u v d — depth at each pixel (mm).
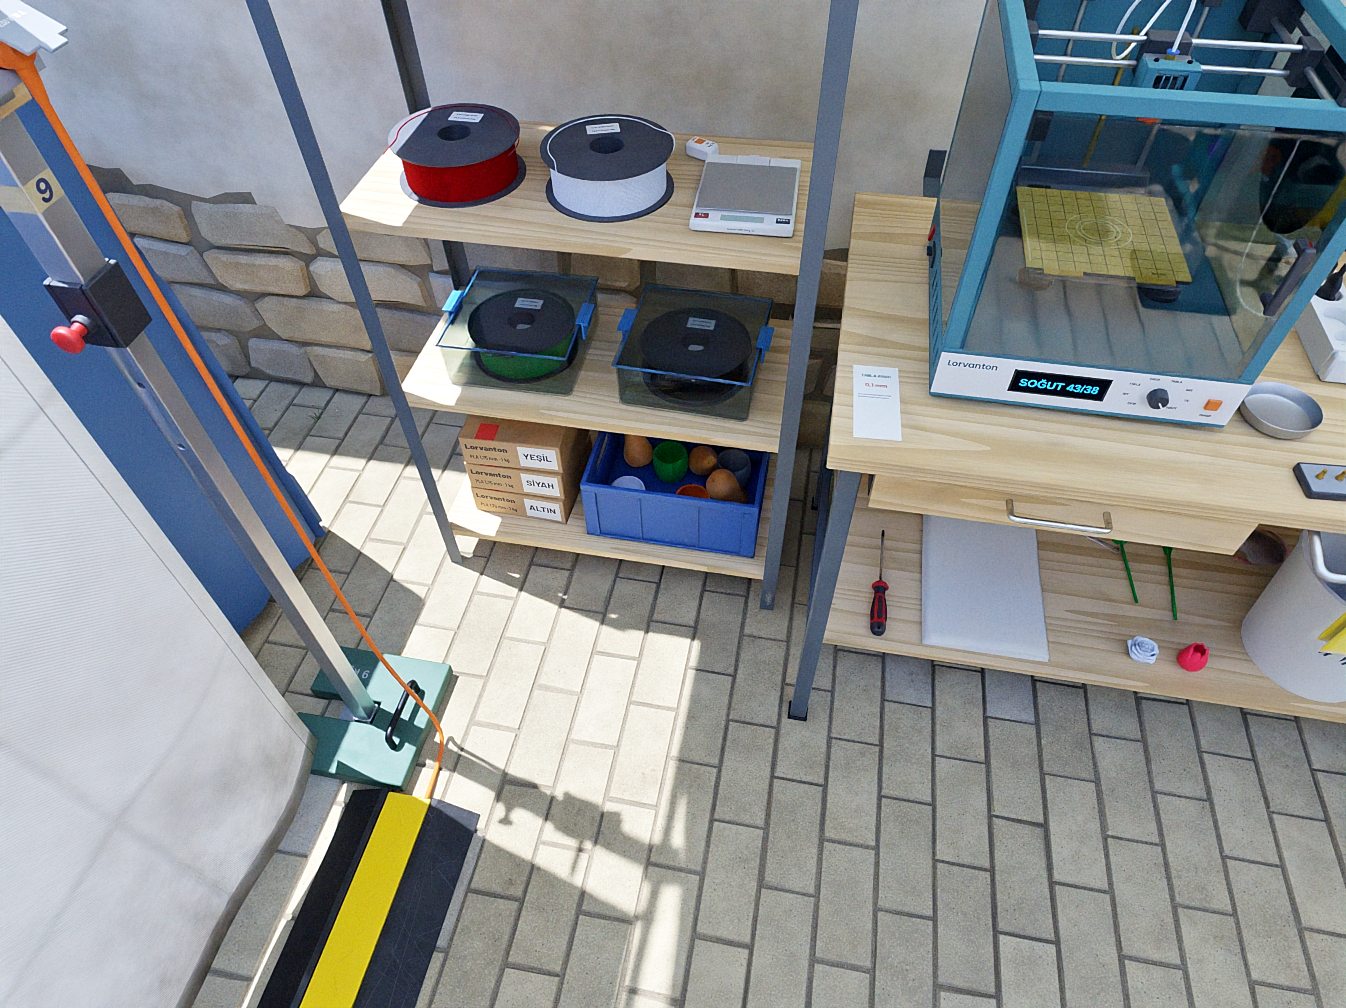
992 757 1603
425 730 1621
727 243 1201
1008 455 1038
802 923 1420
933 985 1363
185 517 1528
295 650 1774
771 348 1611
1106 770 1585
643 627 1800
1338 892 1442
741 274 1761
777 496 1537
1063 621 1573
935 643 1539
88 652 959
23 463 846
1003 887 1453
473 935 1415
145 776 1088
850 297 1248
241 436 1033
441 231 1237
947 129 1467
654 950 1397
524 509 1820
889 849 1496
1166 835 1506
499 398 1530
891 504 1131
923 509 1127
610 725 1656
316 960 1352
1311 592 1347
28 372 842
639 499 1677
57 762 953
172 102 1706
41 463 867
